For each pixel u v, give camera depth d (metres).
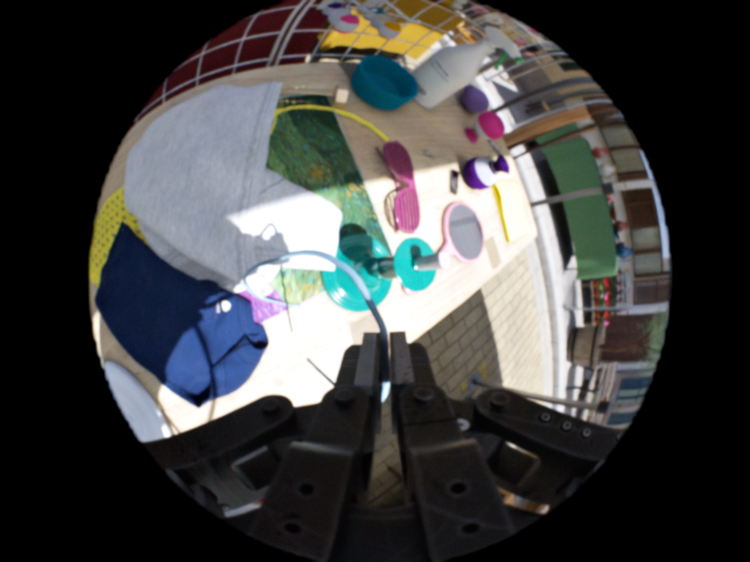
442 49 0.291
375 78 0.354
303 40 0.575
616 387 2.924
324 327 0.300
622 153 1.864
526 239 0.588
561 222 2.509
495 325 1.722
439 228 0.410
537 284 2.185
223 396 0.211
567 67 1.645
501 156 0.395
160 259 0.177
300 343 0.283
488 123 0.412
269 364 0.261
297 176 0.286
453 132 0.458
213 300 0.211
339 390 0.058
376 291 0.324
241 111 0.235
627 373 2.580
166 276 0.181
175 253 0.197
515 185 0.568
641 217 1.930
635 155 1.558
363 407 0.053
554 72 1.986
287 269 0.277
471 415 0.053
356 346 0.093
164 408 0.177
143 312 0.168
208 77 0.501
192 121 0.185
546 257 2.160
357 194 0.329
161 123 0.147
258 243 0.253
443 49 0.289
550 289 2.238
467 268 0.442
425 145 0.409
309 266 0.283
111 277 0.146
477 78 1.807
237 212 0.232
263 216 0.255
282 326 0.273
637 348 2.476
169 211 0.176
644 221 1.887
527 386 2.069
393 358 0.076
